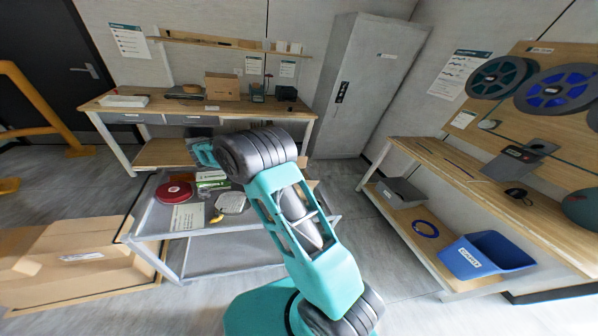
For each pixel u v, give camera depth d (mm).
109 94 1620
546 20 1112
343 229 1697
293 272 314
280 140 283
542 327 1234
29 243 832
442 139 1718
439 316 1216
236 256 1202
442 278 1298
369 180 2375
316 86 2297
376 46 1685
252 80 2098
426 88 1831
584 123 983
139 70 1823
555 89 954
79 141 2228
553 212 1011
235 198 809
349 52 1678
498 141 1310
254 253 1232
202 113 1539
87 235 860
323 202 884
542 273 839
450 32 1601
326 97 2065
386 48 1715
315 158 2638
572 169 1027
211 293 1171
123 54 1707
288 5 1681
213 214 760
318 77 2219
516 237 1293
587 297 1440
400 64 1855
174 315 1063
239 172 270
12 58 1587
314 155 2588
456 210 1644
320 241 312
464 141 1553
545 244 815
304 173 927
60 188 1700
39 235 865
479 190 1102
